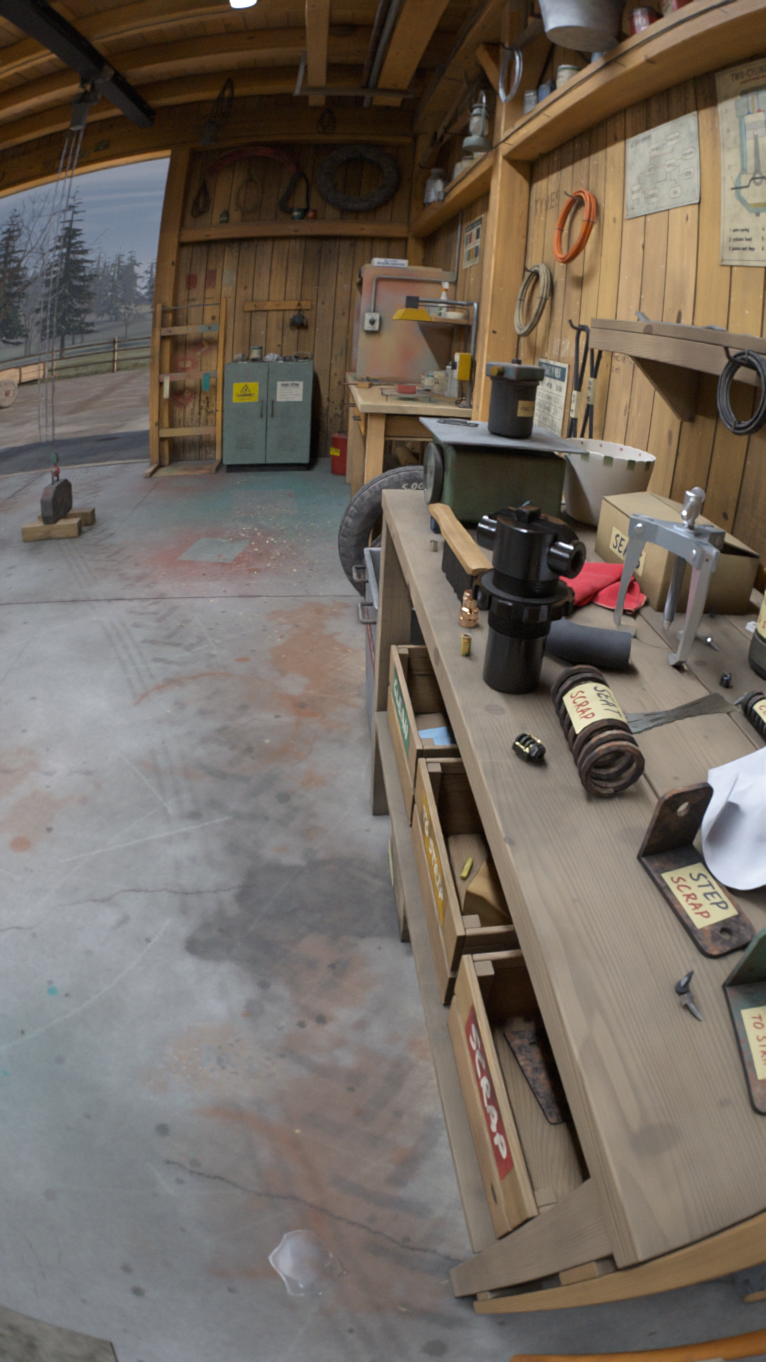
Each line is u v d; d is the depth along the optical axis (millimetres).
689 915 439
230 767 1908
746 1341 101
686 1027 356
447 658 776
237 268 4687
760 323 989
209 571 3213
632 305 1502
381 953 1377
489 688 724
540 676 755
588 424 1884
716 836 518
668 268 1279
